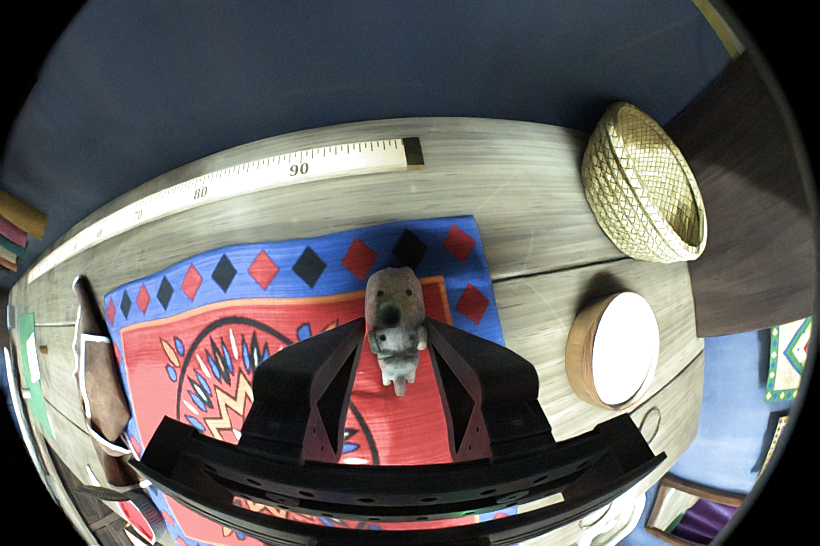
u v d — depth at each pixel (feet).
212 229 0.599
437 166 0.683
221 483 0.172
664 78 0.415
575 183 0.718
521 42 0.456
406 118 0.717
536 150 0.732
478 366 0.245
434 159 0.688
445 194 0.665
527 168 0.710
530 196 0.687
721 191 0.448
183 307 0.542
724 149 0.366
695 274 0.661
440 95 0.660
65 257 0.478
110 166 0.458
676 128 0.595
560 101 0.669
